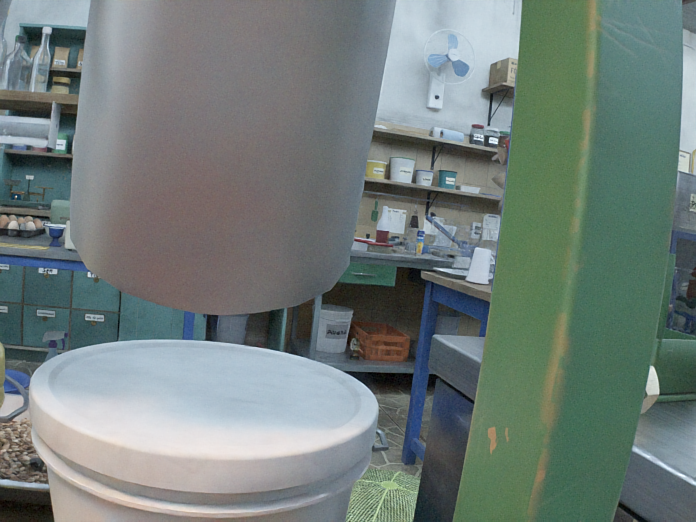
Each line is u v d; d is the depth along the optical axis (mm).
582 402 142
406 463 2420
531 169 157
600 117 133
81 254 205
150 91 184
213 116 192
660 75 137
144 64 181
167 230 201
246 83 191
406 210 4106
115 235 198
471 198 4226
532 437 144
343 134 207
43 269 3034
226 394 276
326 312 3585
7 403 535
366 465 265
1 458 442
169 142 191
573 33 139
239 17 183
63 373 272
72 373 274
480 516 164
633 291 142
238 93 191
